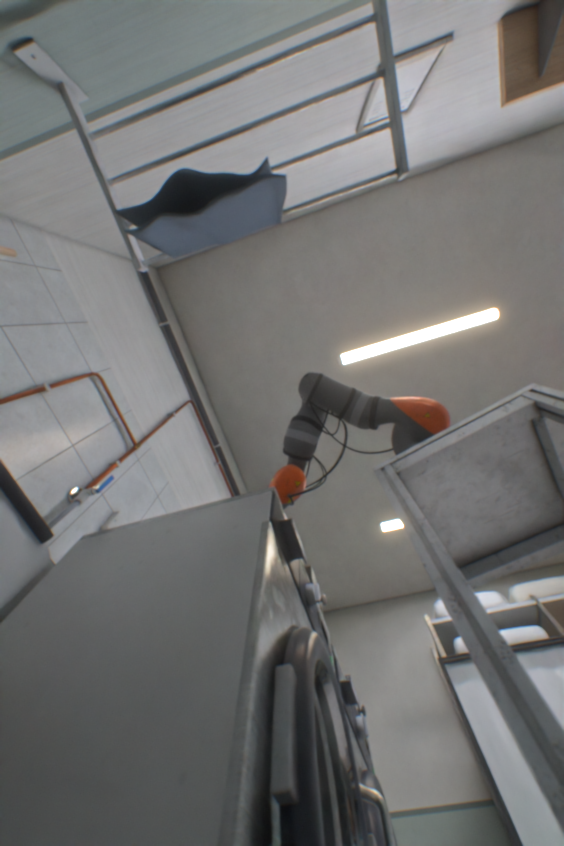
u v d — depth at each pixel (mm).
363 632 2781
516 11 762
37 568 388
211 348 2165
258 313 2079
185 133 817
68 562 716
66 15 471
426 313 2069
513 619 2261
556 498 666
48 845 281
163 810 280
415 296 2032
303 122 936
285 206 1617
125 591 566
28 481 775
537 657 1802
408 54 783
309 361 2191
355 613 2968
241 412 2333
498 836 1617
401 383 2242
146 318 1661
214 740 317
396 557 2822
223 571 538
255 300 2050
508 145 1746
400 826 1739
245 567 531
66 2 455
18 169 754
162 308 1779
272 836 319
